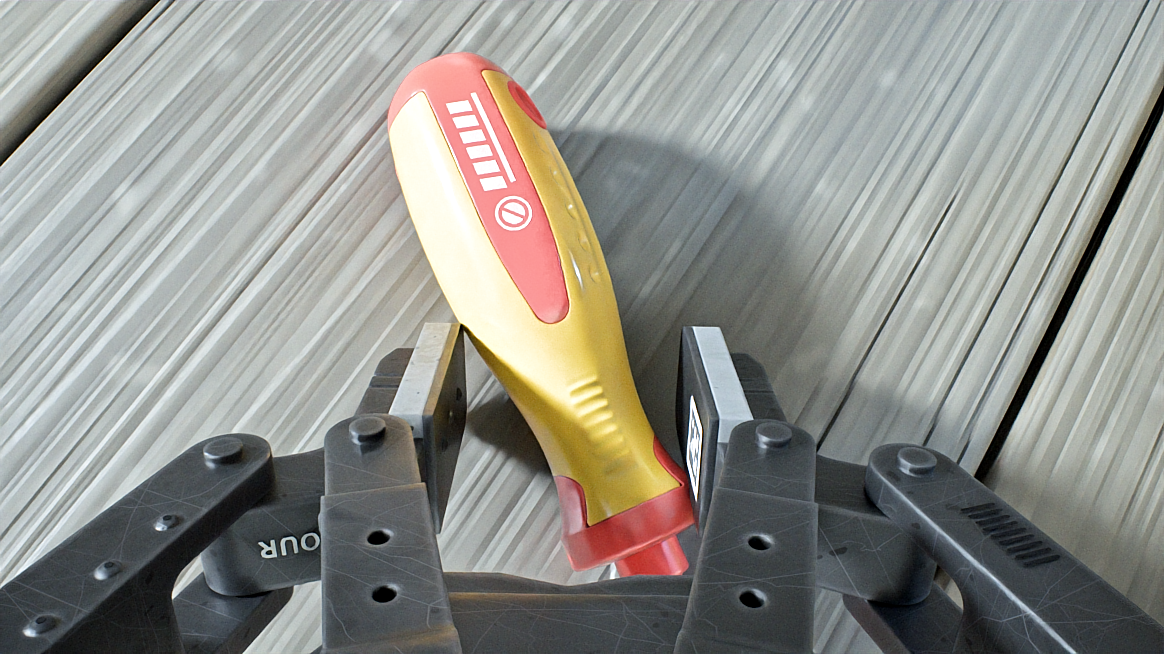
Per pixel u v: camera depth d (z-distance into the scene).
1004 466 0.176
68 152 0.180
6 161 0.179
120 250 0.175
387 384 0.143
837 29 0.202
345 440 0.118
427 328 0.154
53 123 0.182
